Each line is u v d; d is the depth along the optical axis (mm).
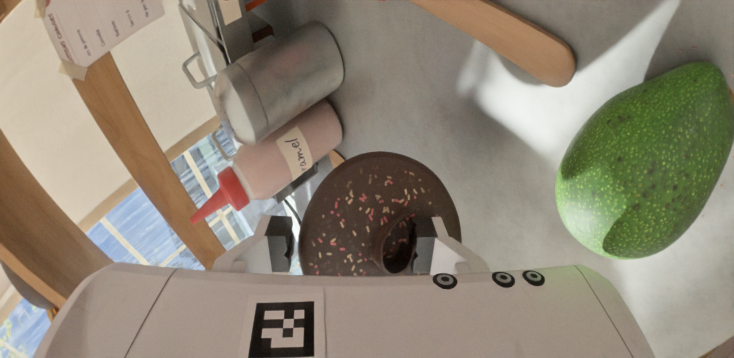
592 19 115
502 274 104
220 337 78
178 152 704
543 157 175
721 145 67
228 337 78
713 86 66
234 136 262
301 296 93
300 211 770
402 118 267
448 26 181
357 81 290
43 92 387
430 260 142
